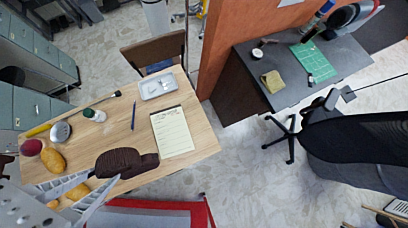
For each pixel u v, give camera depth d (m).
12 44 0.754
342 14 0.470
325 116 0.805
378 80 1.486
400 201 1.047
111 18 1.719
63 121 0.416
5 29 0.714
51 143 0.415
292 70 0.551
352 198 1.121
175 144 0.410
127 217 0.826
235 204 1.131
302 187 1.159
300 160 1.226
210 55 0.603
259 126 1.316
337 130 0.633
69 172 0.392
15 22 0.798
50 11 1.559
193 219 0.913
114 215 0.827
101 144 0.417
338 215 1.084
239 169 1.211
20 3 1.338
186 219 0.828
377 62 1.567
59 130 0.419
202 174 1.201
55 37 1.646
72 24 1.706
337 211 1.094
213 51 0.580
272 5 0.424
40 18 1.515
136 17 1.715
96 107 0.450
